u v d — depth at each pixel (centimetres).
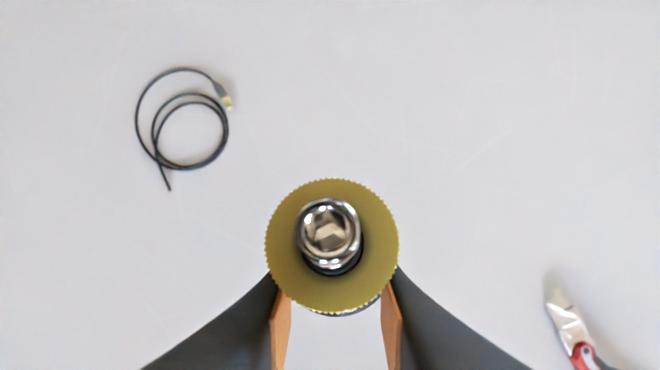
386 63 59.3
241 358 8.3
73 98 61.8
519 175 55.8
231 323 9.7
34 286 58.0
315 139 58.4
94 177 59.7
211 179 58.5
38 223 59.3
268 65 60.5
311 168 57.8
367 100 58.7
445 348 8.6
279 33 61.1
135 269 57.4
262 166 58.3
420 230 55.6
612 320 52.4
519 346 52.7
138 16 63.1
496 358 8.2
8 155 61.1
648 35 57.4
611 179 54.9
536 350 52.5
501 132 56.8
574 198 54.9
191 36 62.0
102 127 60.8
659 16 57.7
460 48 58.9
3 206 60.0
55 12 64.1
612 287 52.9
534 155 56.0
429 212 55.9
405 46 59.5
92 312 56.9
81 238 58.5
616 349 51.9
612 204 54.4
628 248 53.5
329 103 59.0
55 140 61.0
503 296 53.7
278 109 59.4
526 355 52.4
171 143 59.7
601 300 52.8
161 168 58.7
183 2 62.9
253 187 58.0
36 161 60.7
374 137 57.9
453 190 56.1
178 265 57.1
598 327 52.4
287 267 10.7
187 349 8.6
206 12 62.4
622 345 51.9
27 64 63.1
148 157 59.6
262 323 9.8
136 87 61.4
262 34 61.3
